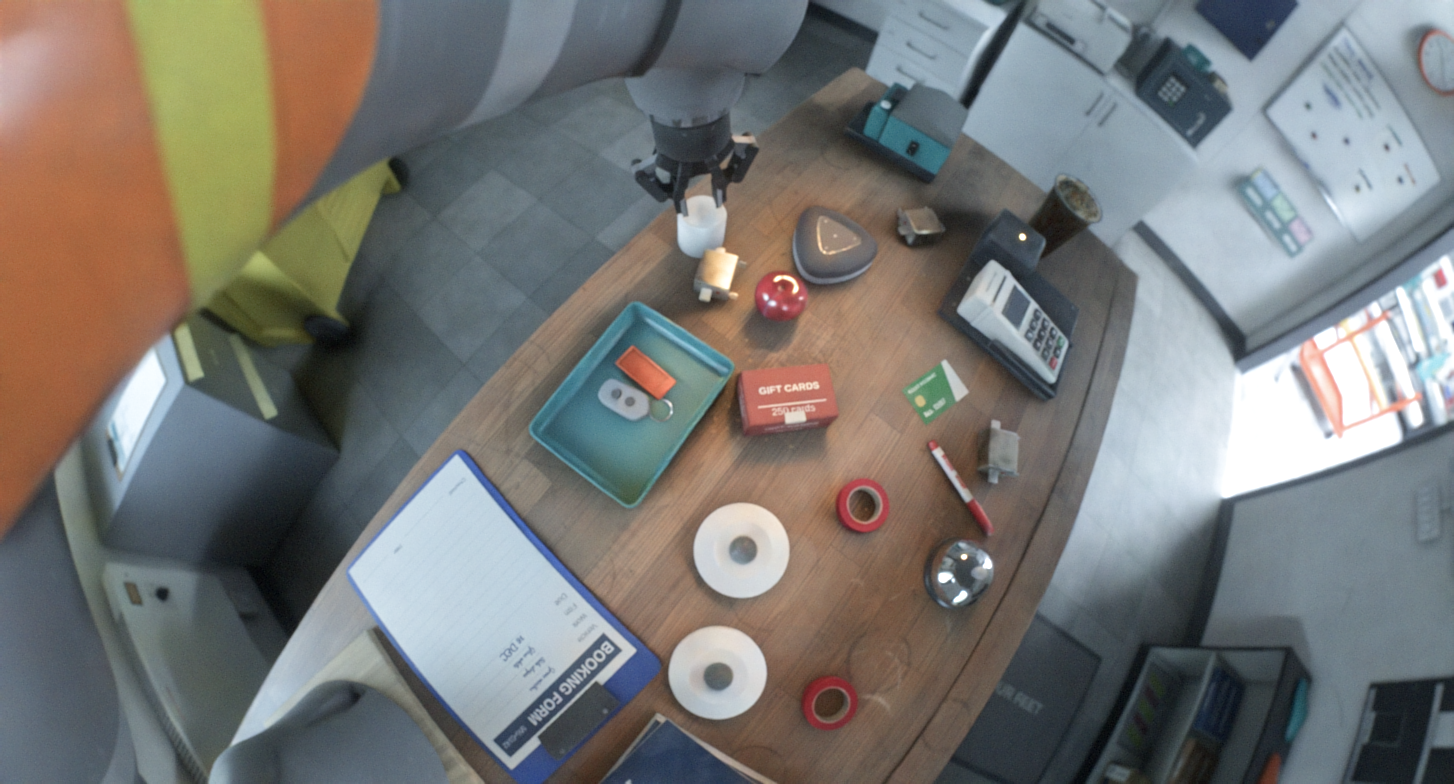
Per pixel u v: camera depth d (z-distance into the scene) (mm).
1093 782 1094
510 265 1612
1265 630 975
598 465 508
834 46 2311
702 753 399
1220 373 1886
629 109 1943
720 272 573
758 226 640
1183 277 2056
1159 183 1493
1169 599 1426
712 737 426
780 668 459
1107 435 1644
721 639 447
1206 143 1443
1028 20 1440
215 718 464
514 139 1830
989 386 596
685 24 184
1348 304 1085
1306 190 1105
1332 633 652
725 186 507
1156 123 1327
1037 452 572
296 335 1341
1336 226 1042
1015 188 744
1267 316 1705
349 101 75
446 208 1677
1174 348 1874
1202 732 874
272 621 978
